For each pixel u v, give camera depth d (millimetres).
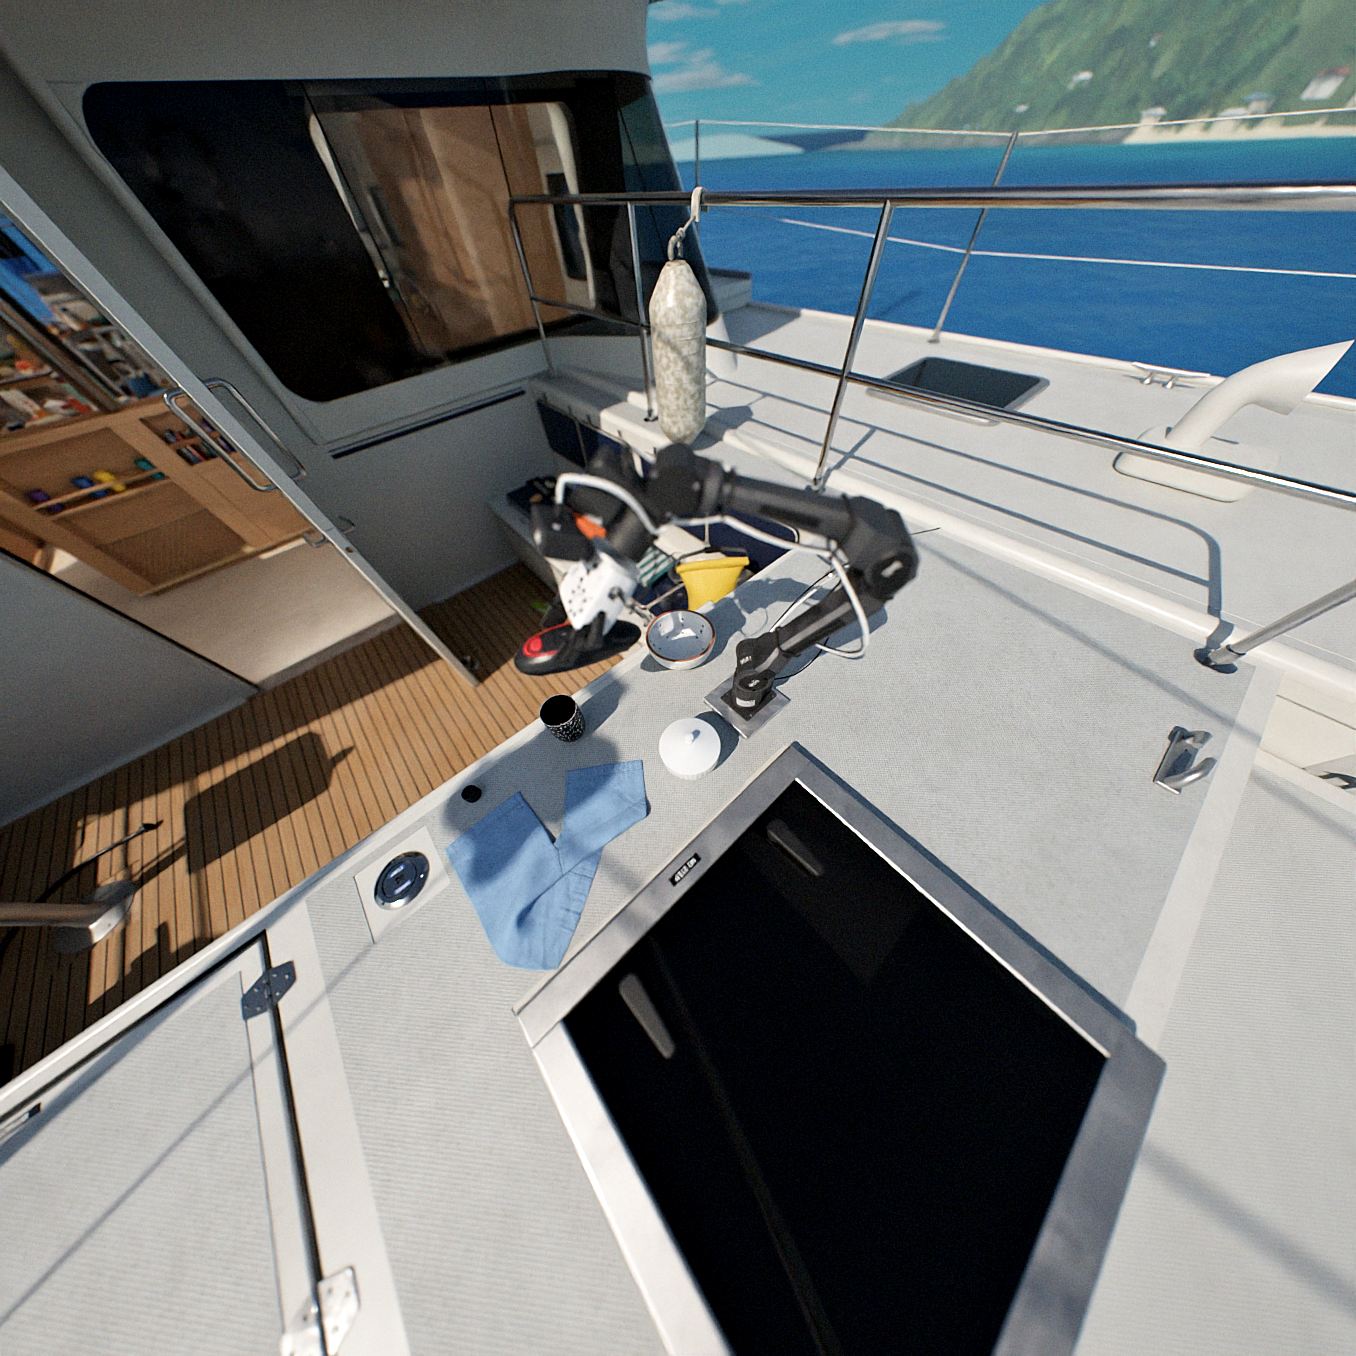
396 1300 395
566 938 567
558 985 504
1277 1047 575
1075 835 608
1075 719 723
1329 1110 537
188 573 2714
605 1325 379
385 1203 432
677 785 695
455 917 594
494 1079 486
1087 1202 379
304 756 1850
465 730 1881
